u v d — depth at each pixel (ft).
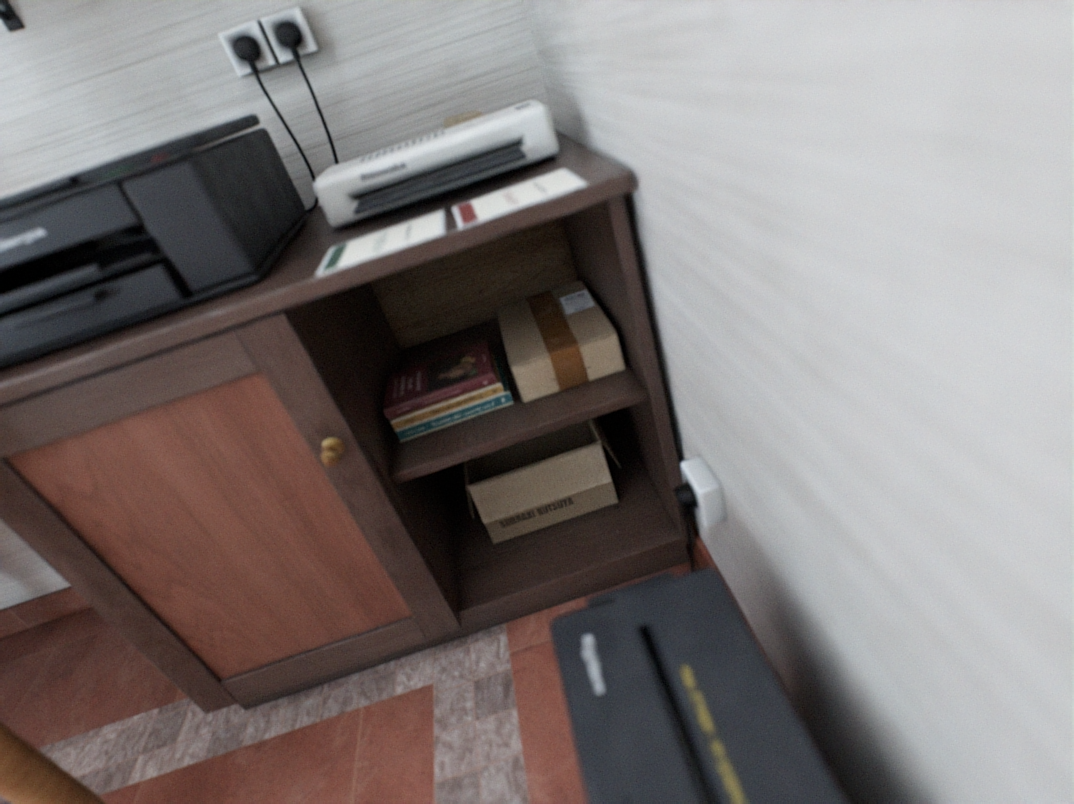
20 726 3.899
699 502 2.499
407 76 3.341
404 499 2.935
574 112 2.891
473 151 2.607
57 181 2.154
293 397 2.388
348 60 3.258
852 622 1.576
